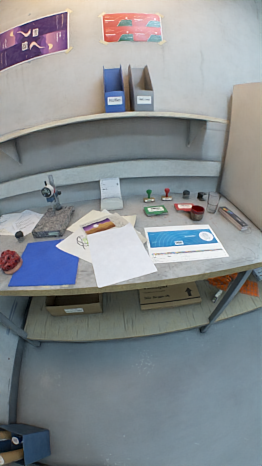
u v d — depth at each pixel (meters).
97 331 1.023
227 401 0.713
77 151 0.872
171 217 0.833
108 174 0.944
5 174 0.869
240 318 1.206
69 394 0.826
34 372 0.919
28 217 0.914
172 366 0.987
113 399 0.819
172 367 0.981
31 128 0.567
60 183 0.938
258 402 0.633
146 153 0.928
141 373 0.964
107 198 0.895
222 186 1.015
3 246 0.713
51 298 1.142
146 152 0.924
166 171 0.966
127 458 0.469
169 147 0.912
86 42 0.446
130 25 0.389
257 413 0.567
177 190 1.110
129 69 0.536
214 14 0.272
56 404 0.753
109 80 0.603
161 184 1.072
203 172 0.983
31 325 1.030
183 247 0.659
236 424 0.555
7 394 0.661
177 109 0.758
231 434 0.504
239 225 0.728
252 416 0.563
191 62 0.556
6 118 0.645
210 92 0.679
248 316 1.205
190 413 0.701
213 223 0.783
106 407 0.772
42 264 0.610
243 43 0.396
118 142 0.868
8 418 0.531
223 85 0.638
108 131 0.819
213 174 0.995
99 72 0.586
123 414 0.734
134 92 0.531
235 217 0.773
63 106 0.685
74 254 0.646
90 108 0.719
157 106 0.744
